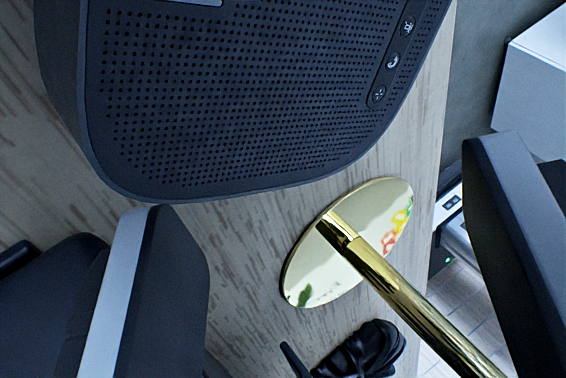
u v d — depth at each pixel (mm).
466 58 2069
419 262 388
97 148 114
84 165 152
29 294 134
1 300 134
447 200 2419
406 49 160
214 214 203
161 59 110
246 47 122
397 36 153
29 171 142
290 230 245
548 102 2100
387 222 297
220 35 115
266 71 130
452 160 2601
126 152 120
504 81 2240
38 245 160
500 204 60
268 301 277
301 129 153
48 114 135
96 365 60
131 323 63
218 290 240
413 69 170
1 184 140
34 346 124
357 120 168
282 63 132
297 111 147
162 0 103
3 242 152
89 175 155
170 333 72
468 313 2866
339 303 341
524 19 2158
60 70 109
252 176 153
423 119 257
